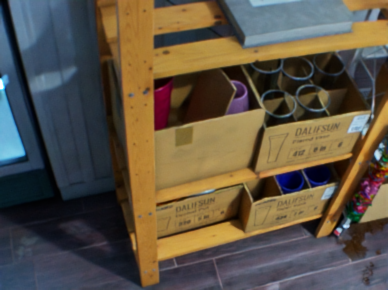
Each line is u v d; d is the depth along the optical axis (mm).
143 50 995
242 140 1504
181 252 1927
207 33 1609
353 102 1653
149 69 1047
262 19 1176
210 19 1206
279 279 2131
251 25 1159
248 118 1424
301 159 1677
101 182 2113
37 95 1575
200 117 1520
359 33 1275
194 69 1131
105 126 1829
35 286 1932
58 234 2053
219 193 1835
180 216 1859
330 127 1569
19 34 1345
